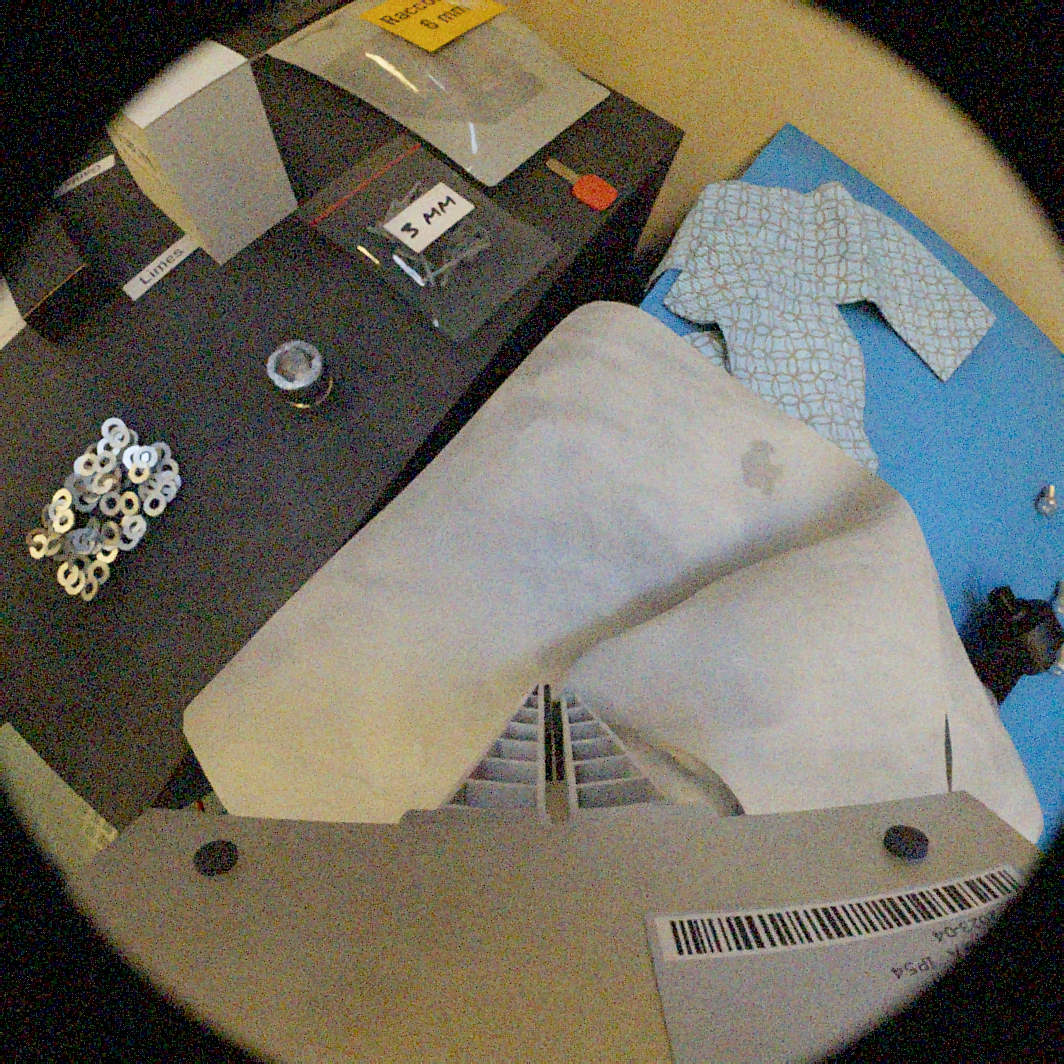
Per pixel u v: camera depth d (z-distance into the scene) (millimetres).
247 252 278
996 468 281
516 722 137
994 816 68
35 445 241
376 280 284
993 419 288
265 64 309
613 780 108
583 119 329
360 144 302
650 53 327
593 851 70
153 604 236
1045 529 279
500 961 52
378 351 276
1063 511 284
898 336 289
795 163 308
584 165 320
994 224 291
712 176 390
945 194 298
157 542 241
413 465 277
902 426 276
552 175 315
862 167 318
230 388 261
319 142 299
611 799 107
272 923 56
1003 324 307
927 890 56
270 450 258
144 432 251
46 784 1012
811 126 314
